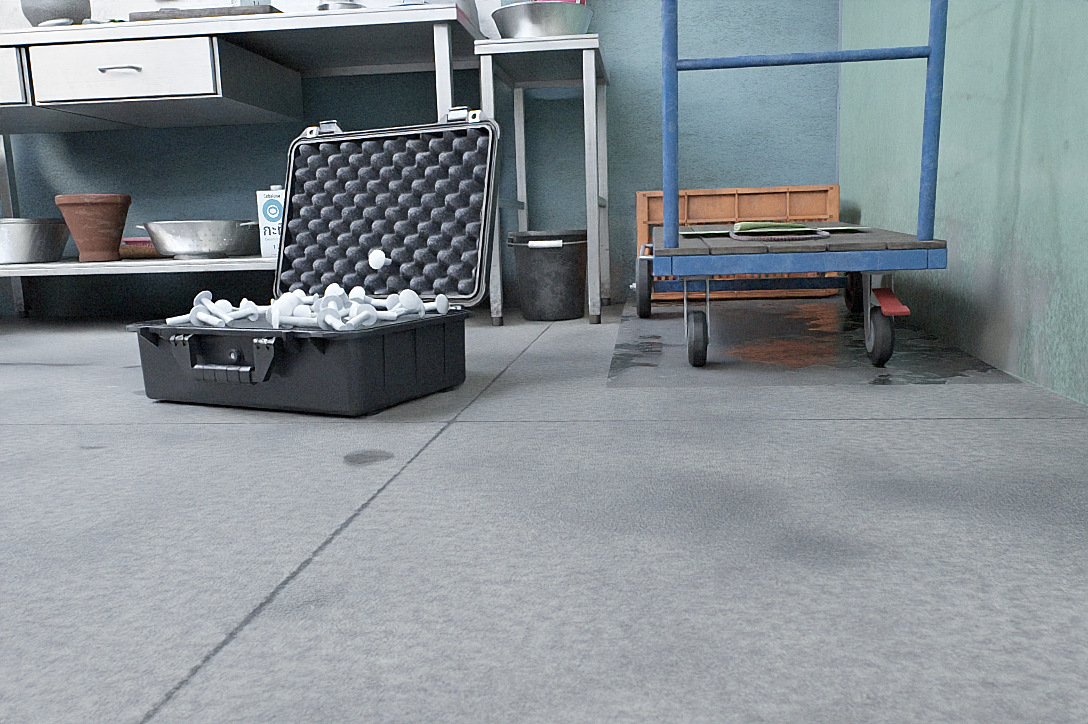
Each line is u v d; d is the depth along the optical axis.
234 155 3.091
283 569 0.699
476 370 1.668
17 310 3.189
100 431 1.234
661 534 0.751
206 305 1.416
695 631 0.570
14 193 3.145
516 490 0.891
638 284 2.143
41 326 2.846
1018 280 1.417
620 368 1.597
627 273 3.001
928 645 0.543
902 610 0.592
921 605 0.599
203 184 3.120
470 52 2.810
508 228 3.023
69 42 2.507
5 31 2.384
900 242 1.419
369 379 1.261
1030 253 1.371
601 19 2.884
